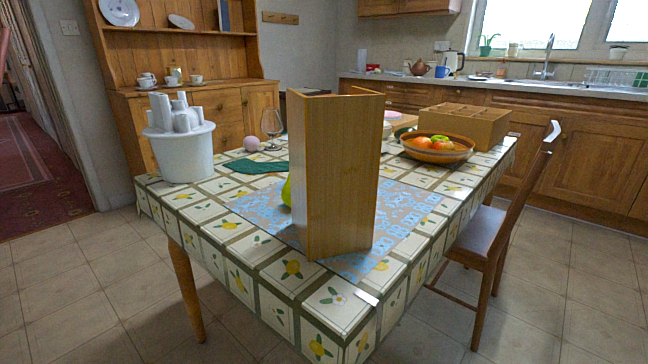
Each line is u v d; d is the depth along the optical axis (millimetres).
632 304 1337
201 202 717
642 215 1748
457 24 2610
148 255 1666
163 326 1232
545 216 2085
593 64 2099
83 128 1892
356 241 530
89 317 1266
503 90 2044
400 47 3024
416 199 736
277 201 723
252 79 2518
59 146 3456
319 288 457
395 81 2564
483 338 1185
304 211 487
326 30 3354
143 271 1543
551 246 1757
